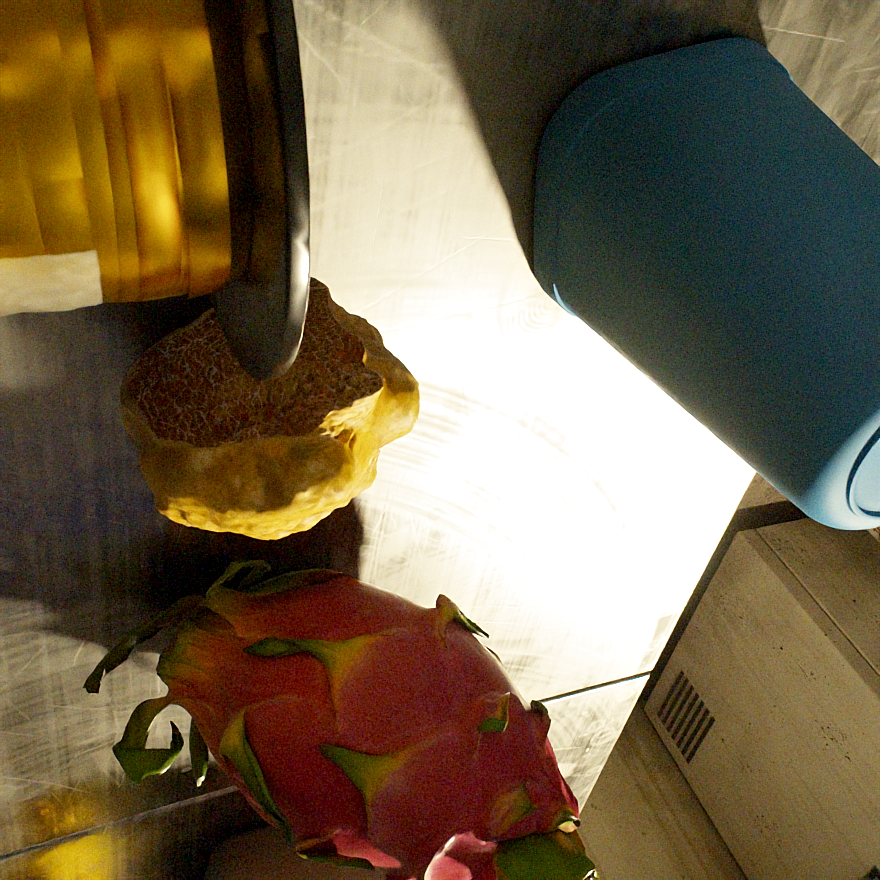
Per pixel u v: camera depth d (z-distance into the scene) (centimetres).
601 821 234.9
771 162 19.1
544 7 20.1
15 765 29.6
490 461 29.0
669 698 247.4
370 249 22.3
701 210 18.9
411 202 21.9
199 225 11.7
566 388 28.2
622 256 20.4
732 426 18.9
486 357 26.0
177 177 11.1
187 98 10.7
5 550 24.0
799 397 17.0
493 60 20.4
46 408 21.7
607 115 20.8
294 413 18.4
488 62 20.4
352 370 19.1
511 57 20.5
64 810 32.2
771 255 17.8
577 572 35.2
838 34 23.6
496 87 20.8
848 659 193.6
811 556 214.5
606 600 37.4
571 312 24.6
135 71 10.4
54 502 23.6
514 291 24.9
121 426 22.8
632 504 33.6
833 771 199.9
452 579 32.4
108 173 10.8
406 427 20.5
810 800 207.0
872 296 16.7
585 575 35.6
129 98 10.5
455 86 20.4
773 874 221.0
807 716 204.3
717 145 19.6
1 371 20.7
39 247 11.2
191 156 11.0
